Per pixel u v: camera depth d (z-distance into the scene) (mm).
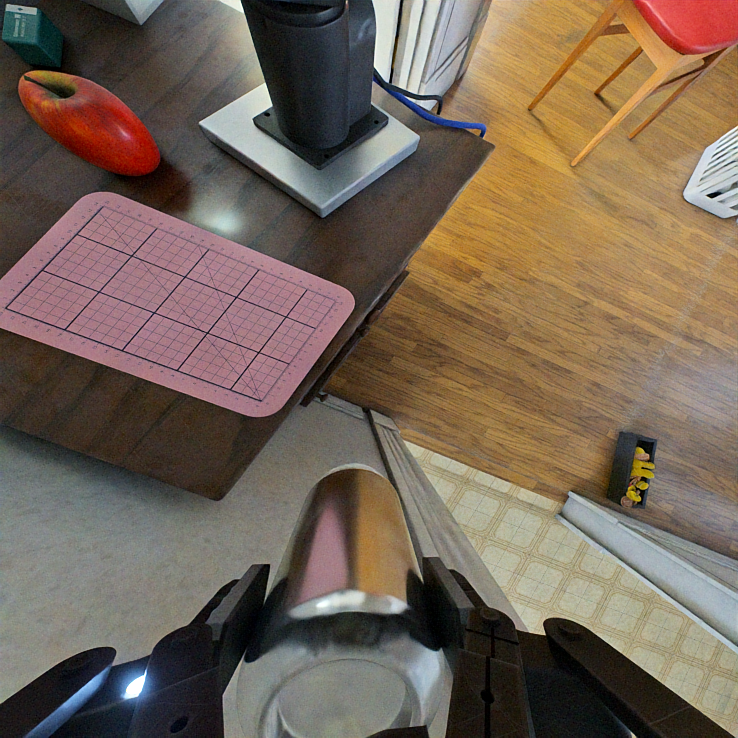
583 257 1187
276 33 138
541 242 1166
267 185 227
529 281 1143
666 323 1213
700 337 1231
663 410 1173
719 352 1237
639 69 1319
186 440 203
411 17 767
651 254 1235
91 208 205
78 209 204
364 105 210
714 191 1257
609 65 1297
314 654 67
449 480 1027
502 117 1195
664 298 1224
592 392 1136
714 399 1212
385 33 808
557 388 1117
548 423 1099
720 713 1087
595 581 1067
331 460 429
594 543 900
